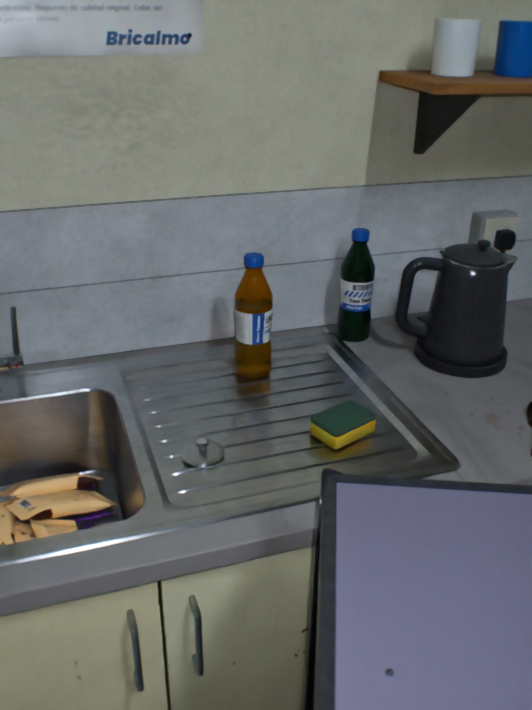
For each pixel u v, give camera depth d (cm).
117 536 92.1
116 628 94.6
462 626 61.2
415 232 150.4
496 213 152.2
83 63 115.5
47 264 127.2
